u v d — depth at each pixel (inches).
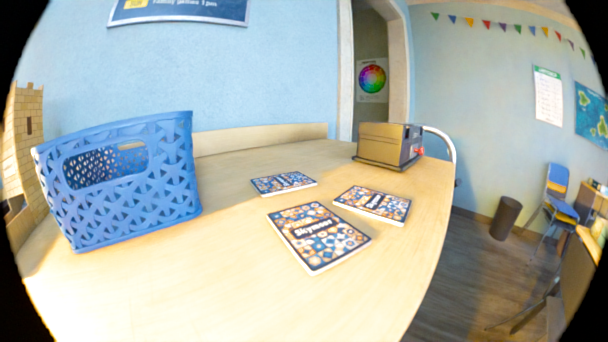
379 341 2.11
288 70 22.72
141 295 2.31
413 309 2.71
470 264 32.97
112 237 3.47
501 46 28.11
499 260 28.62
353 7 69.84
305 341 2.30
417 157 15.84
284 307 3.14
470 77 45.59
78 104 5.83
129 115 10.91
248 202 8.06
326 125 29.39
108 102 8.72
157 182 4.88
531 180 30.28
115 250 3.27
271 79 21.38
